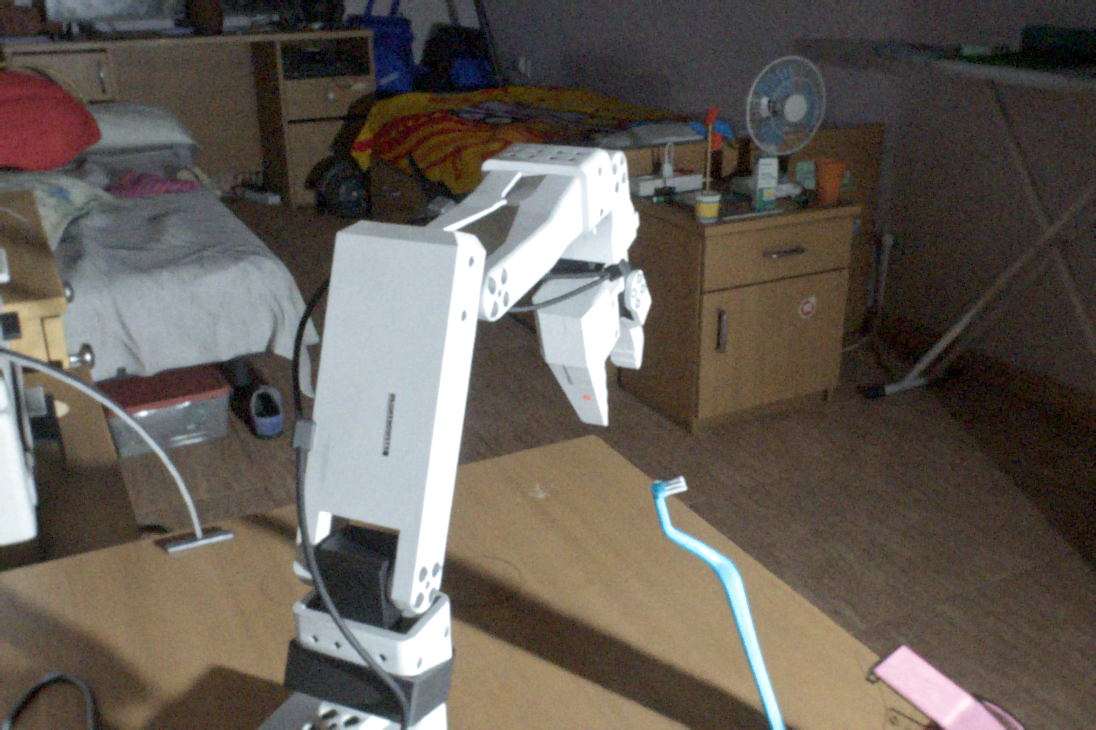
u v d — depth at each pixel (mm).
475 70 4960
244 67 4801
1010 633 1829
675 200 2551
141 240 2530
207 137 4822
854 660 581
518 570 664
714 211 2362
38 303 1126
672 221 2448
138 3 4274
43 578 657
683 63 3837
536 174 500
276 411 2602
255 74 4804
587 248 548
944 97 2817
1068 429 2579
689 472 2379
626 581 652
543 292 563
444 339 390
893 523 2171
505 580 654
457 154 3452
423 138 3704
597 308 552
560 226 477
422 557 396
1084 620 1863
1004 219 2715
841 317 2628
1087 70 2148
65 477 885
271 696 555
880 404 2719
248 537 701
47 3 4128
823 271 2563
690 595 639
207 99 4771
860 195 3039
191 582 653
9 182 2574
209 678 568
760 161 2414
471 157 3359
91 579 656
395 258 398
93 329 2226
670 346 2566
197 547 690
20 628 610
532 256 449
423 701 401
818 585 1965
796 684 563
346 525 420
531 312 3162
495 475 781
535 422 2624
